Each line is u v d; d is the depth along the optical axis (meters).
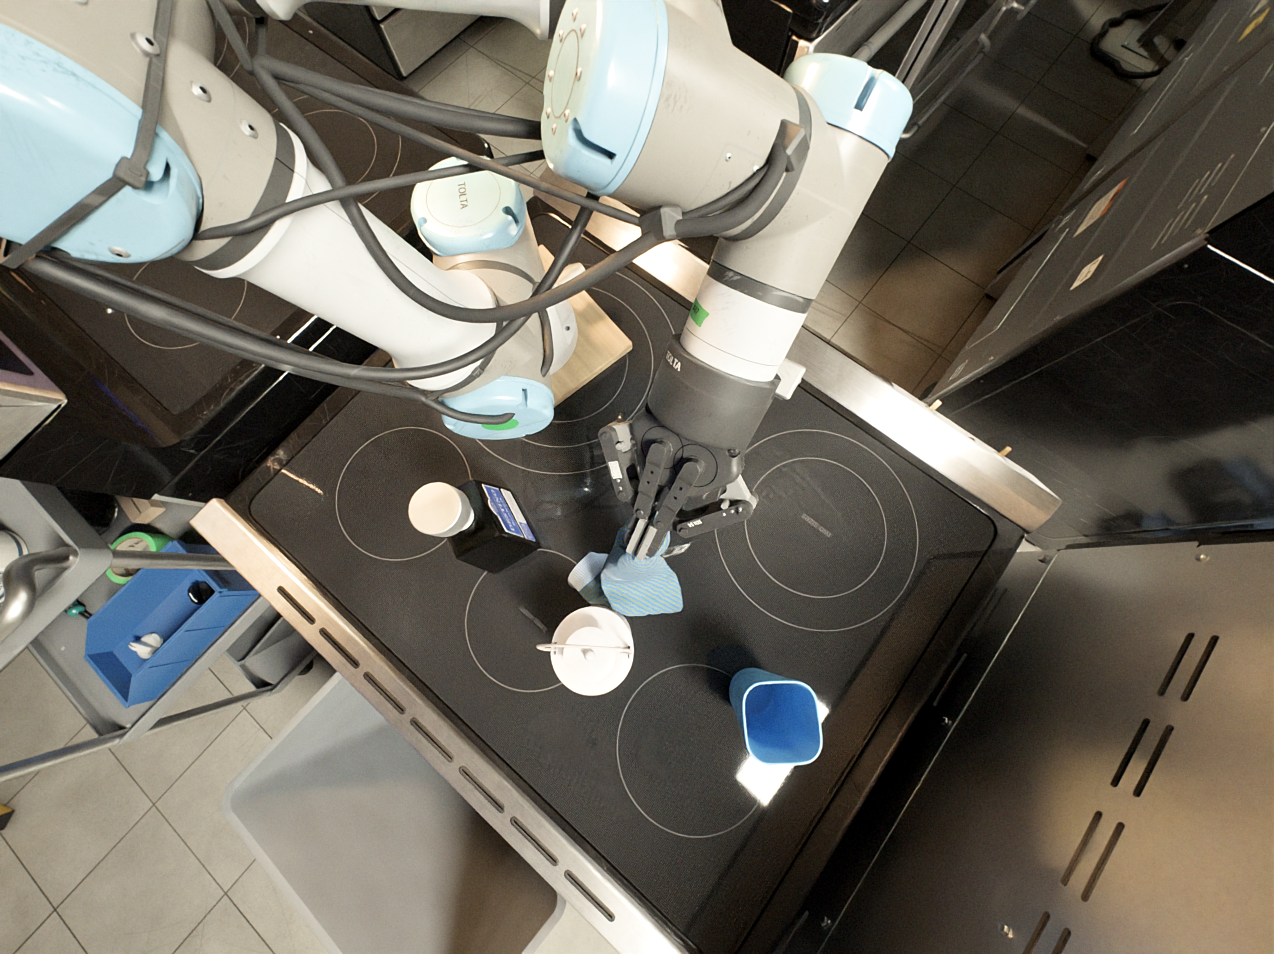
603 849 0.434
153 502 0.928
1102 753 0.344
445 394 0.318
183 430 0.540
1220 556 0.367
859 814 0.507
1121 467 0.962
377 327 0.252
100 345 0.570
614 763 0.451
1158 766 0.310
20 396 0.398
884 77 0.181
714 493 0.514
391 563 0.501
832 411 0.534
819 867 0.427
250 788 0.734
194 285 0.589
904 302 1.589
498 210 0.345
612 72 0.141
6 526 0.583
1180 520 0.968
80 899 1.209
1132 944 0.265
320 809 0.799
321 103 0.658
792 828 0.436
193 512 0.941
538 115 1.811
